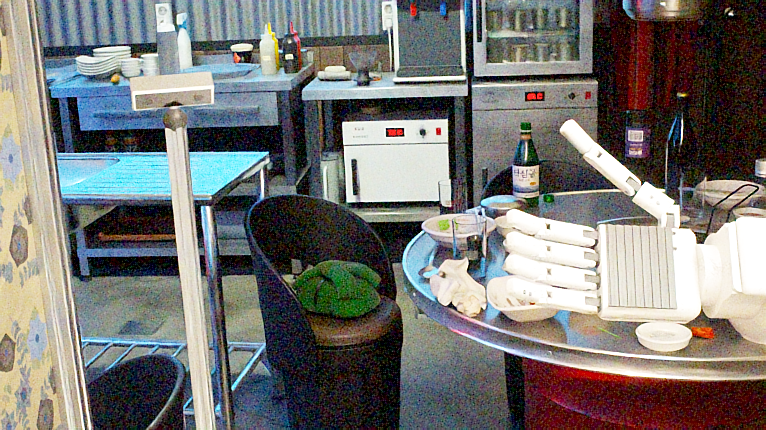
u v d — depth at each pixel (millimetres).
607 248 814
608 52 4313
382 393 2512
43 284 1160
